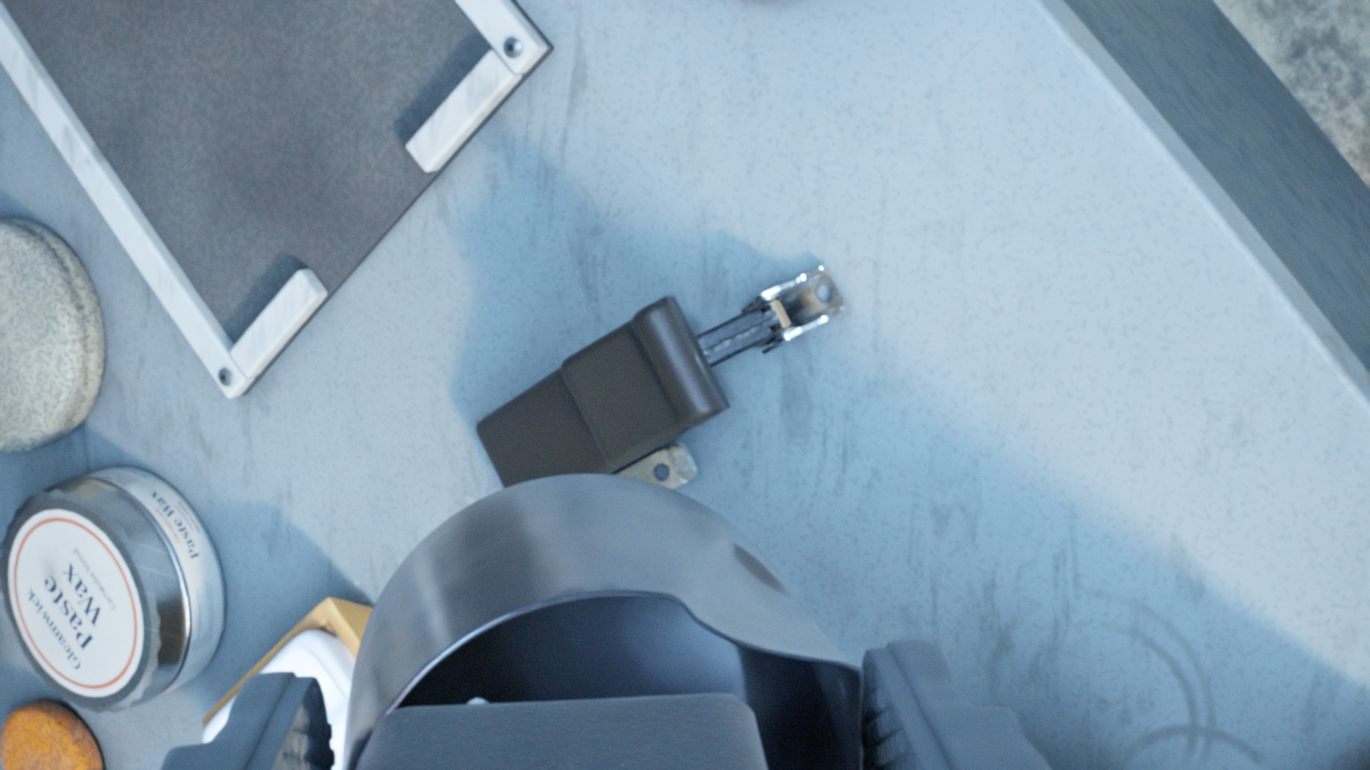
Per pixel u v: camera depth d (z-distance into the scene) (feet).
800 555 2.009
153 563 2.293
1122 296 1.793
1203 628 1.811
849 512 1.973
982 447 1.890
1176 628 1.824
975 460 1.896
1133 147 1.759
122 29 2.307
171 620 2.305
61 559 2.344
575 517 0.934
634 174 2.017
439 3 2.076
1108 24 2.764
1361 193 3.894
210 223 2.292
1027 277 1.835
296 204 2.222
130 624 2.304
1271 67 4.443
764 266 1.966
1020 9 1.785
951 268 1.870
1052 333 1.833
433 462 2.211
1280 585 1.766
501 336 2.135
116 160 2.350
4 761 2.611
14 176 2.466
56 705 2.588
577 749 0.434
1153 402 1.797
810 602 2.014
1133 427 1.811
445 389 2.183
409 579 0.979
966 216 1.852
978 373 1.877
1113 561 1.844
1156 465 1.805
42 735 2.554
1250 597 1.782
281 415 2.310
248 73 2.222
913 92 1.853
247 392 2.322
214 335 2.287
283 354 2.291
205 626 2.371
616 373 1.876
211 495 2.393
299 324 2.238
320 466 2.293
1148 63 2.800
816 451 1.978
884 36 1.856
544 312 2.102
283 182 2.226
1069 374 1.833
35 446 2.444
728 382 2.011
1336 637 1.747
